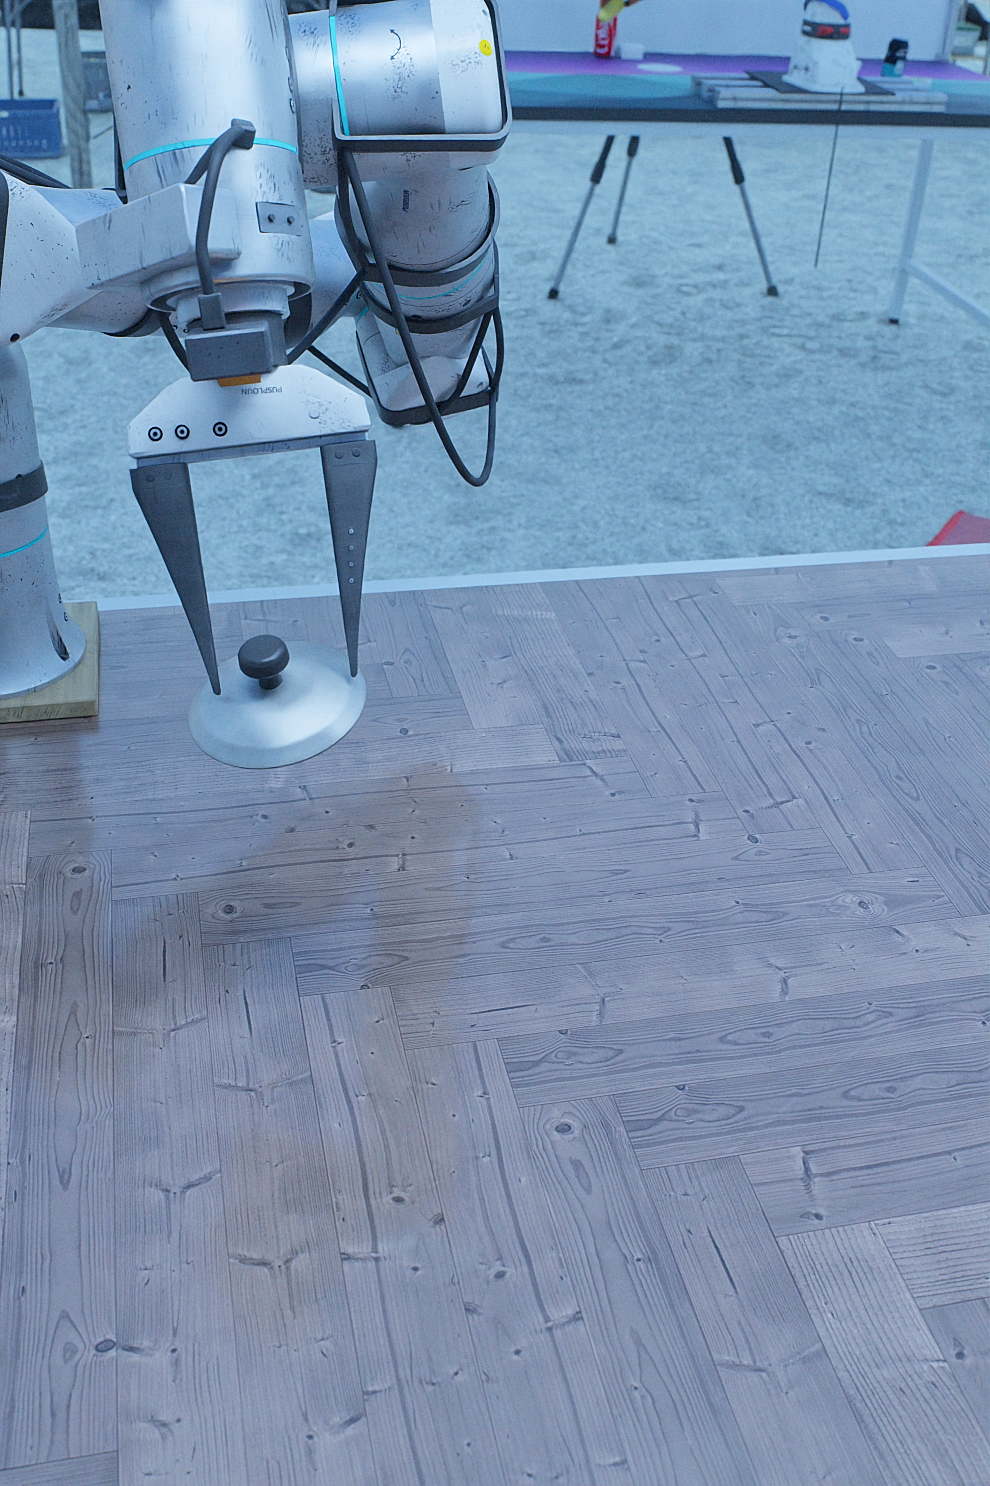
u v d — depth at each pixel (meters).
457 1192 0.836
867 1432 0.722
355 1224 0.814
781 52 4.296
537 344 4.449
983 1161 0.870
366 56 0.849
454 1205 0.828
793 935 1.036
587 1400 0.731
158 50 0.763
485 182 0.997
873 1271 0.802
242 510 3.373
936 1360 0.757
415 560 3.196
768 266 4.944
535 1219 0.822
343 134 0.866
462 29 0.849
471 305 1.126
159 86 0.766
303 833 1.111
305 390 0.823
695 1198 0.839
